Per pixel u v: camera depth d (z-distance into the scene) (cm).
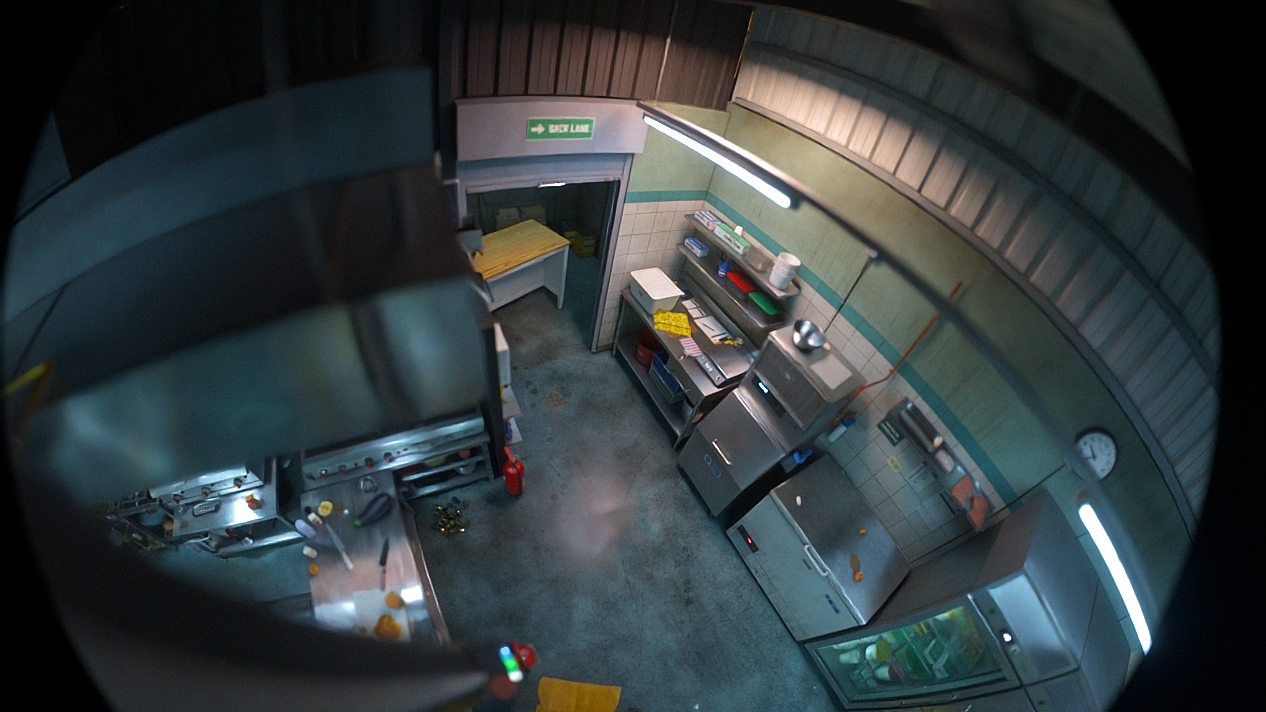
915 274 103.6
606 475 318.6
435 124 193.0
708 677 212.5
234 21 88.0
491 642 97.9
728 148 161.9
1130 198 59.3
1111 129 38.3
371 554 179.6
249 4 87.1
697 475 303.8
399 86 38.3
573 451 329.7
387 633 43.1
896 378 207.4
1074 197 88.9
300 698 16.8
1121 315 77.0
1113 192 67.4
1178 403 46.7
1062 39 37.8
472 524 270.0
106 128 59.1
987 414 153.5
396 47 33.3
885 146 176.2
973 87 116.2
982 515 146.4
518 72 192.2
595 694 197.9
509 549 262.2
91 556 5.4
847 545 208.7
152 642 6.9
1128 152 35.4
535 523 280.1
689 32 213.3
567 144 226.4
